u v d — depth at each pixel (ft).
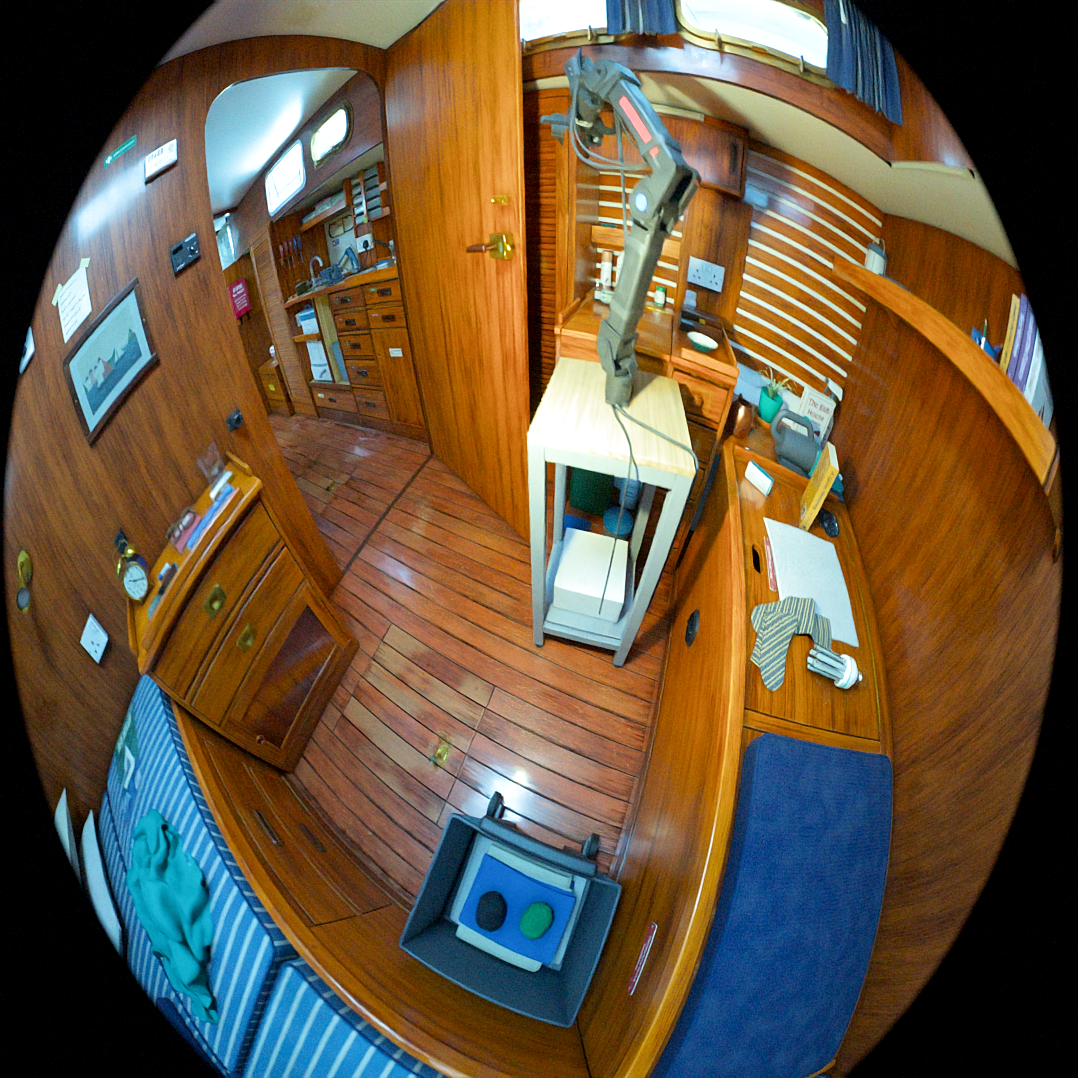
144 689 1.109
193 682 1.431
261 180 3.162
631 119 0.982
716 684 1.781
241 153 1.851
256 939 0.522
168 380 1.284
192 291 1.227
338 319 5.047
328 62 1.051
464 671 3.568
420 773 2.868
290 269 4.962
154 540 1.418
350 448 6.322
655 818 1.961
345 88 1.906
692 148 2.020
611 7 0.745
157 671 1.056
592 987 1.272
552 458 2.038
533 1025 0.951
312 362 6.237
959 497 0.674
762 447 2.997
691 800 1.504
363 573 4.377
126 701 0.925
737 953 0.625
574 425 2.016
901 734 0.949
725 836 1.059
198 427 1.763
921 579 1.103
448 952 1.336
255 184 3.223
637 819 2.379
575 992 1.073
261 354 7.113
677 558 4.043
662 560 2.293
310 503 5.343
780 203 1.991
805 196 1.697
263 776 2.031
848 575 1.939
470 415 4.213
